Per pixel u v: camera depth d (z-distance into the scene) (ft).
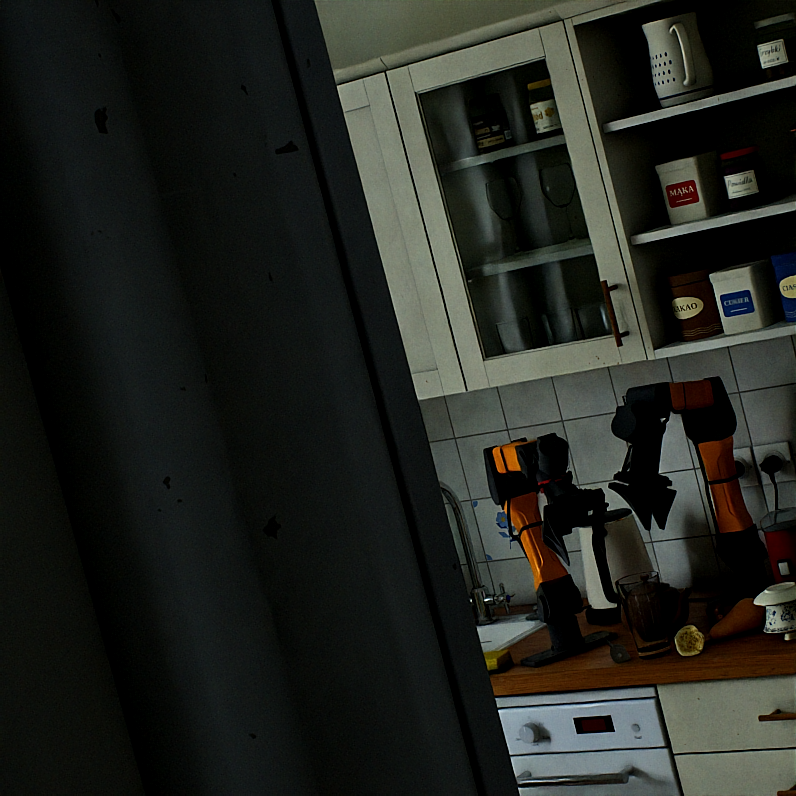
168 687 2.053
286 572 2.211
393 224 16.023
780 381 15.699
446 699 2.355
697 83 14.701
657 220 15.283
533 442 14.821
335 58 17.268
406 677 2.335
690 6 15.436
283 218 2.288
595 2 14.619
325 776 2.212
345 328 2.312
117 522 2.040
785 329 14.425
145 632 2.051
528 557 15.470
